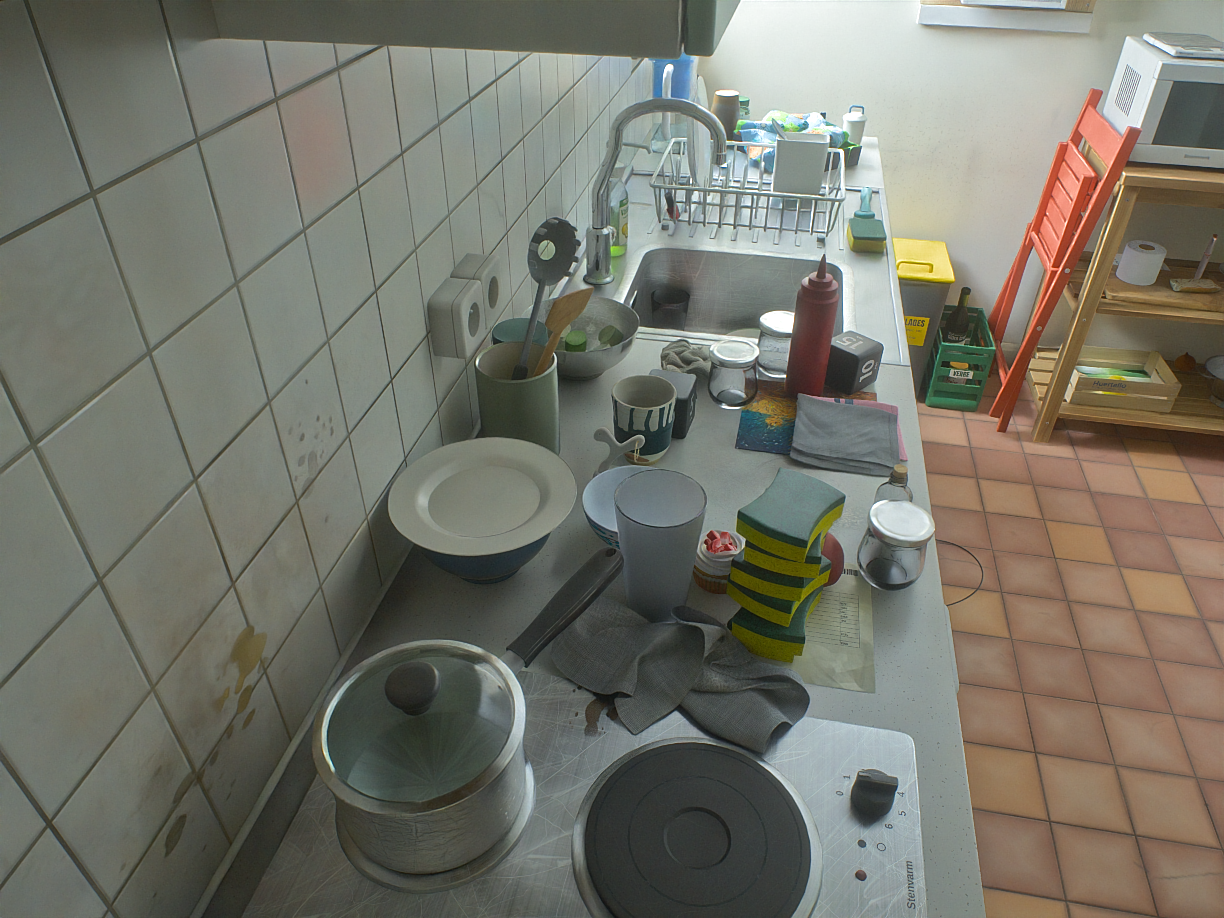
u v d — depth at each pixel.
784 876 0.662
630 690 0.787
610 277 1.551
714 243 1.696
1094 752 1.808
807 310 1.146
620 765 0.744
